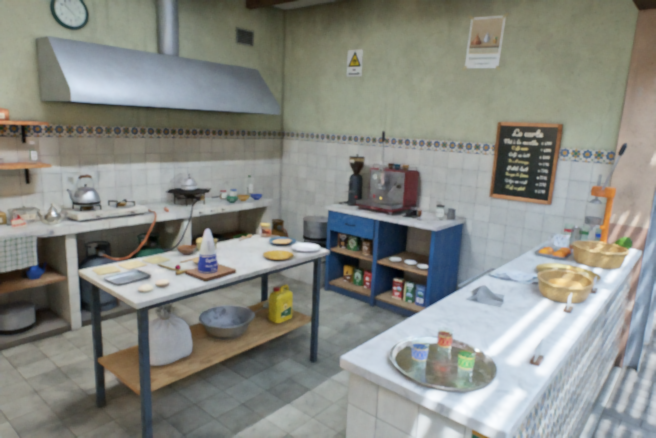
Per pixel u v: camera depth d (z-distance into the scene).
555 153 3.659
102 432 2.489
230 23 4.854
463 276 4.328
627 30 3.282
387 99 4.639
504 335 1.783
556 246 3.248
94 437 2.448
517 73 3.801
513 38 3.788
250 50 5.108
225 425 2.591
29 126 3.593
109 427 2.531
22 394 2.791
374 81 4.713
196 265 2.721
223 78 4.441
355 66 4.837
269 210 5.053
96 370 2.648
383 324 4.014
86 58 3.497
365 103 4.818
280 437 2.513
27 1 3.462
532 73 3.726
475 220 4.184
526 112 3.793
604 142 3.459
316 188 5.404
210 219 5.053
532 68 3.722
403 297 4.399
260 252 3.052
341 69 4.966
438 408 1.333
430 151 4.391
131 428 2.532
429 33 4.260
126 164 4.235
